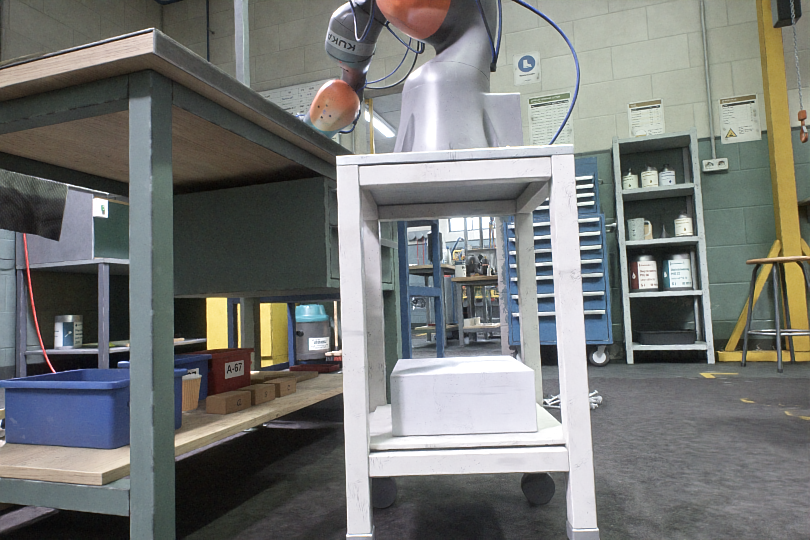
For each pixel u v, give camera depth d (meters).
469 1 0.991
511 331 3.507
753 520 1.015
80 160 1.280
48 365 3.908
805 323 3.253
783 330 3.136
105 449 0.949
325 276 1.340
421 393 0.877
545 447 0.825
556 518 1.059
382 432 0.910
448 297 6.507
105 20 4.571
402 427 0.875
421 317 9.153
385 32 4.439
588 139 3.877
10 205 1.300
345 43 1.410
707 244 3.596
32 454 0.934
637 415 1.947
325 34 4.619
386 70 4.417
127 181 1.497
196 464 1.538
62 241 3.576
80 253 3.520
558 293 0.827
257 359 1.990
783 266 3.098
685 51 3.703
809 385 2.424
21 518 1.173
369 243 1.180
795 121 3.472
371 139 4.641
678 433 1.672
